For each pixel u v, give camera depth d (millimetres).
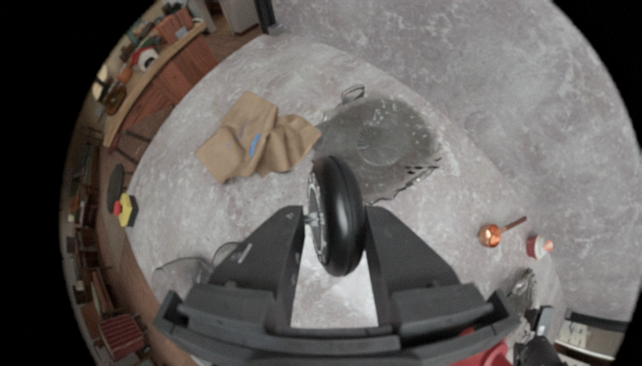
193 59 308
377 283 80
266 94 323
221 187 298
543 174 243
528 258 346
